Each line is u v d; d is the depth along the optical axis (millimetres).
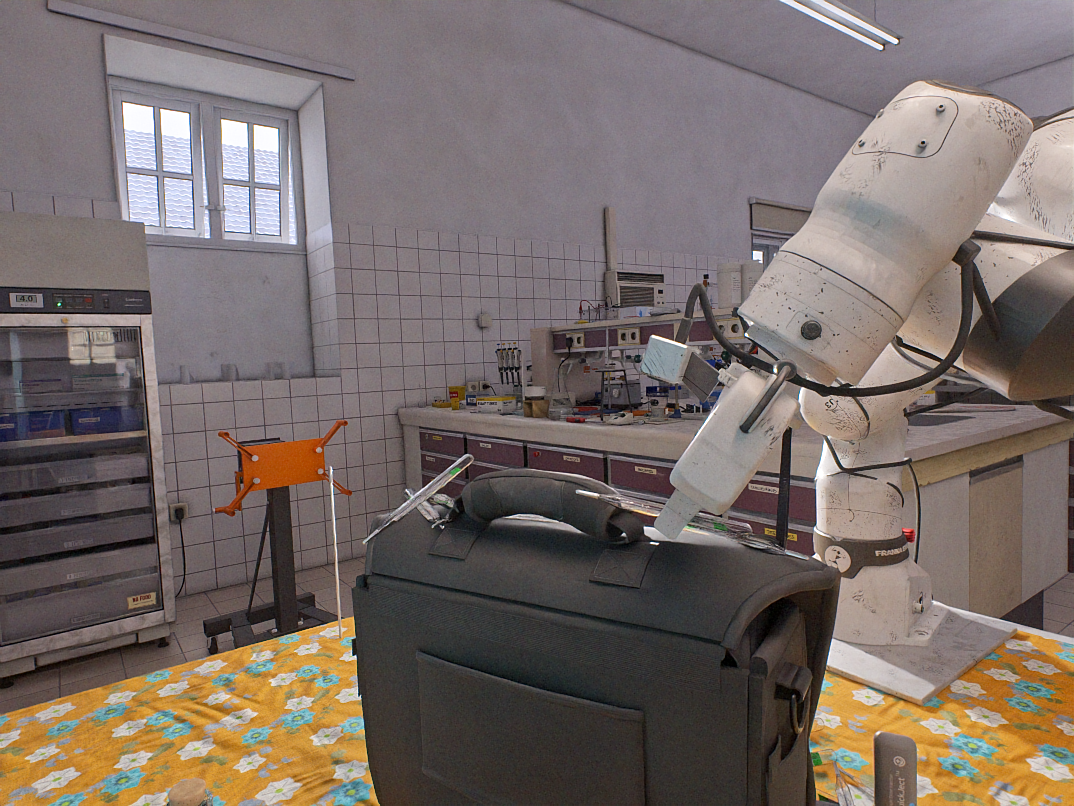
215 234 3951
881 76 6424
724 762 397
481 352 4499
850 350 382
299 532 3803
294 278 4229
